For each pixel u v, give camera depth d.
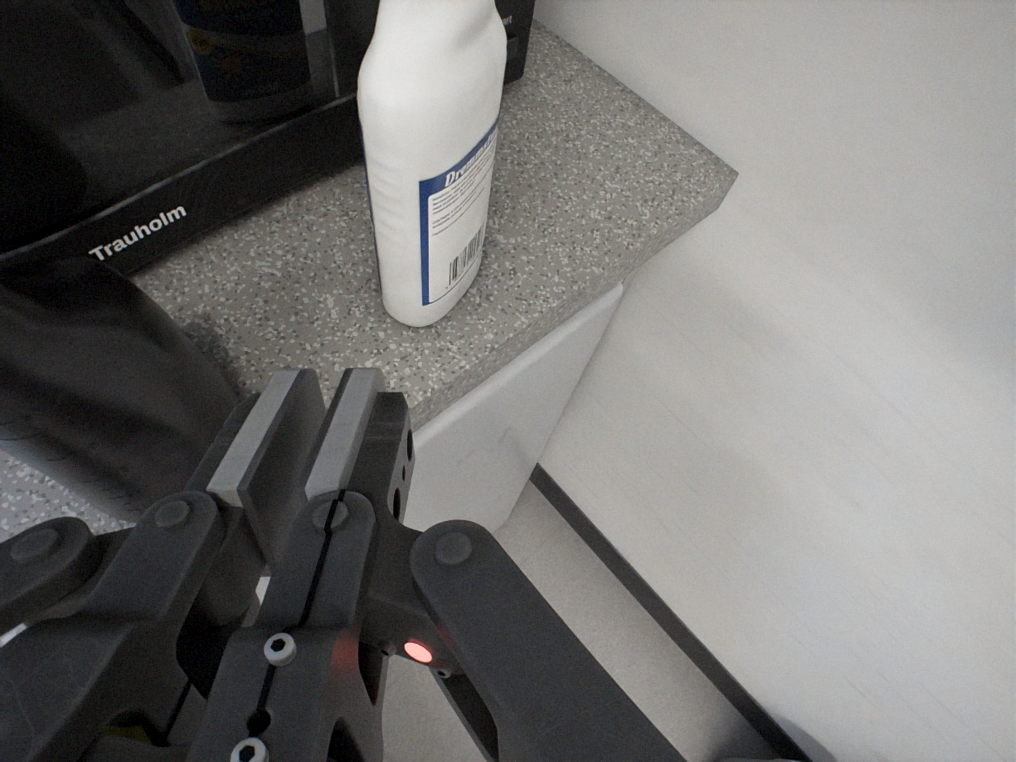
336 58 0.313
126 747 0.056
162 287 0.333
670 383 0.678
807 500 0.608
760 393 0.574
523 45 0.413
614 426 0.839
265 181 0.342
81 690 0.054
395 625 0.077
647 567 1.042
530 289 0.366
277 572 0.072
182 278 0.337
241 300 0.335
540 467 1.164
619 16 0.453
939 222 0.355
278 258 0.353
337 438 0.096
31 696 0.054
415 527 0.565
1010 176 0.318
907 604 0.571
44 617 0.073
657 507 0.880
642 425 0.778
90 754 0.056
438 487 0.508
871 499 0.535
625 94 0.474
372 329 0.337
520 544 1.190
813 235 0.434
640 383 0.725
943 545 0.494
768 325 0.518
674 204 0.419
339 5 0.289
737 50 0.396
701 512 0.790
